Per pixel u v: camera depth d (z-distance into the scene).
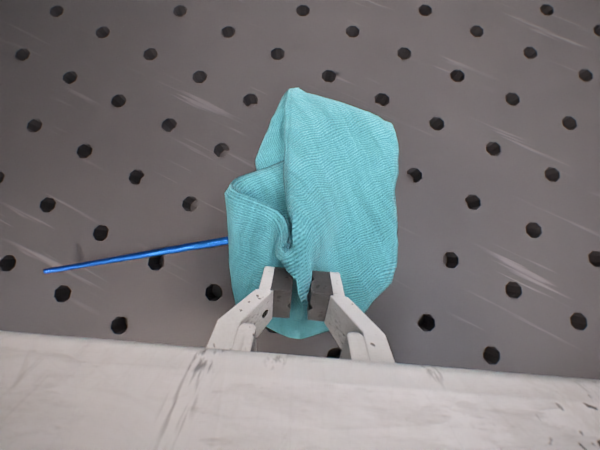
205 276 0.151
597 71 0.176
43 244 0.154
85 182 0.161
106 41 0.179
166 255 0.153
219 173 0.163
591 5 0.186
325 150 0.124
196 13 0.183
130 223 0.157
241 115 0.170
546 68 0.177
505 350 0.145
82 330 0.146
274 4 0.185
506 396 0.051
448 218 0.158
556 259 0.154
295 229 0.094
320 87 0.173
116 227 0.156
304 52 0.178
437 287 0.151
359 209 0.129
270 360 0.054
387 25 0.182
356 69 0.176
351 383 0.050
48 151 0.165
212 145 0.166
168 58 0.177
